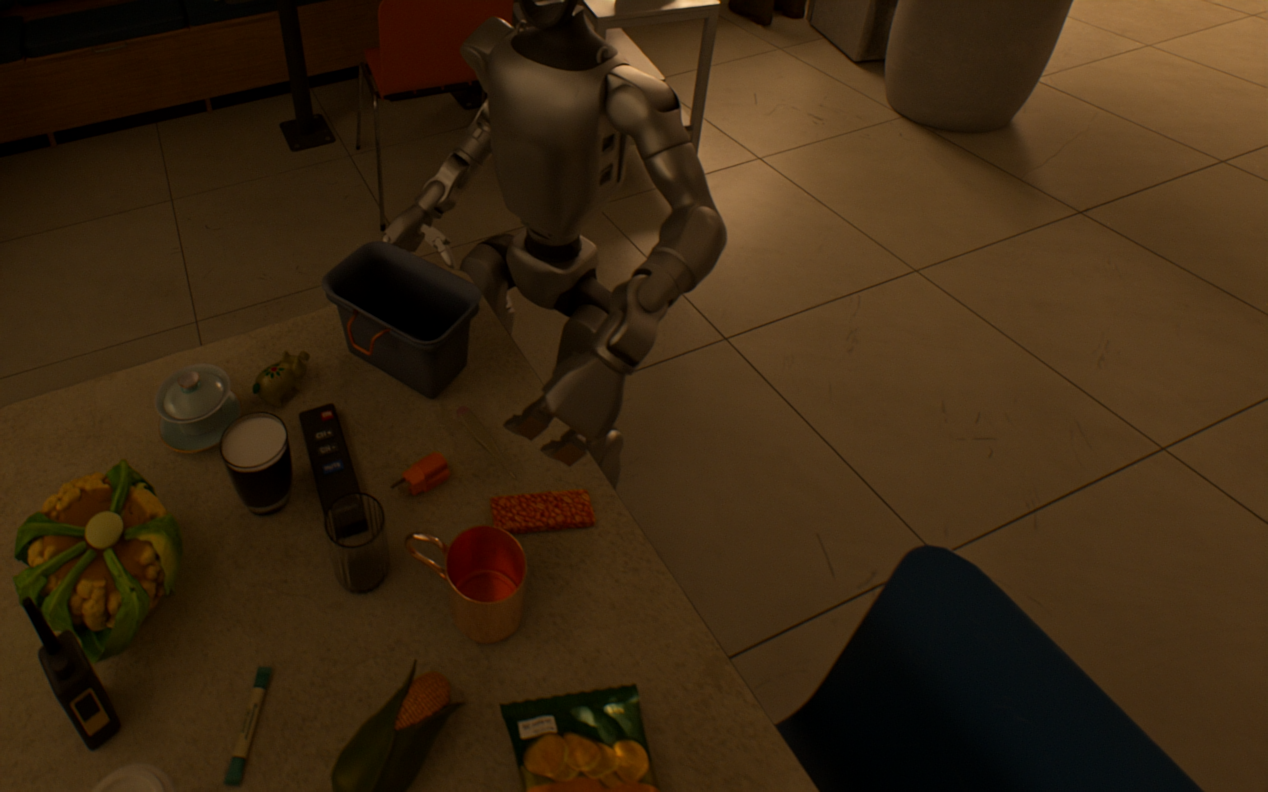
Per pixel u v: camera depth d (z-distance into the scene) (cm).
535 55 115.2
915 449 186.0
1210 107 298.1
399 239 141.1
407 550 88.3
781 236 251.6
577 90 110.9
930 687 87.7
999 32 268.3
